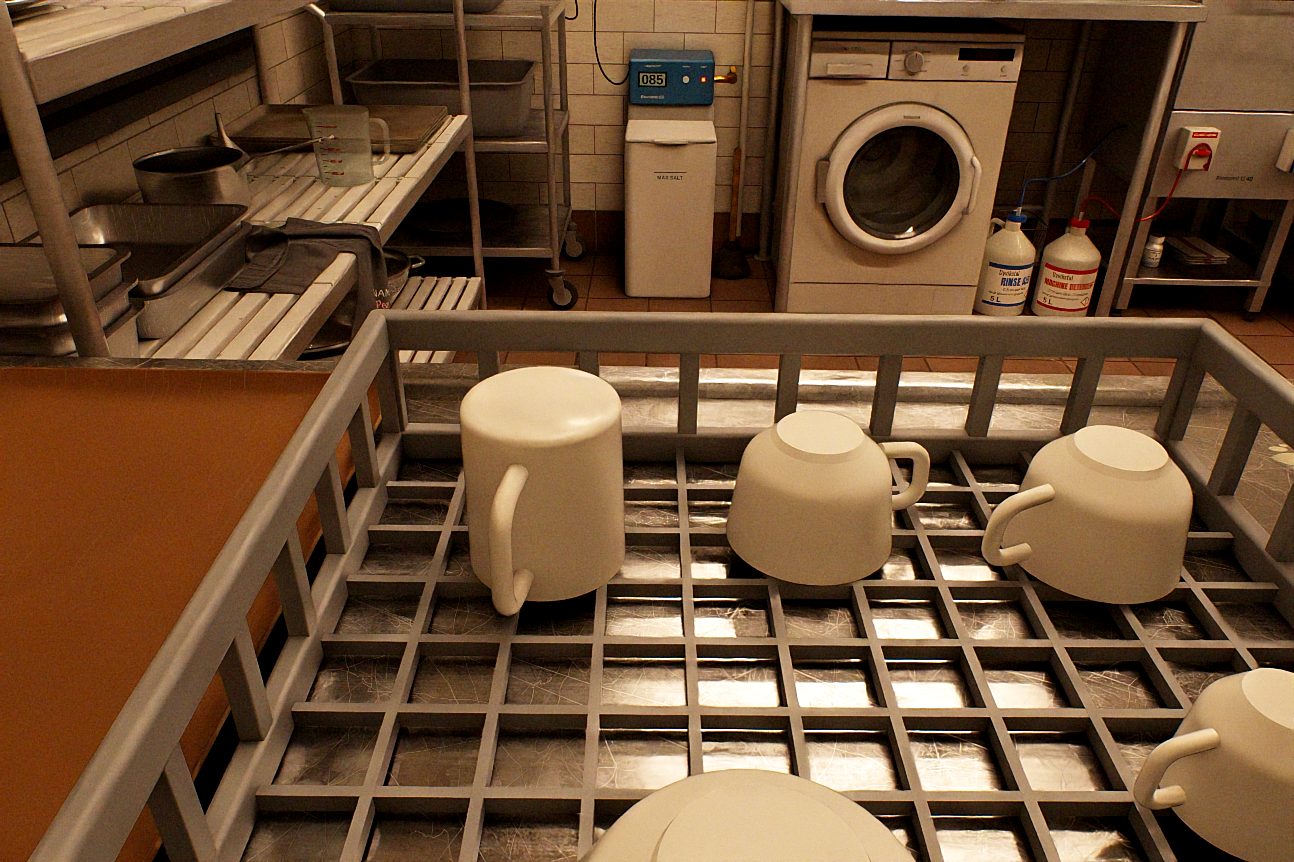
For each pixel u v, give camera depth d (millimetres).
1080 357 566
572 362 2694
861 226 2792
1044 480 481
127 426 627
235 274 1453
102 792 266
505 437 429
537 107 3230
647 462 604
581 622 475
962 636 451
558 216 3189
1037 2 2418
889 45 2566
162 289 1233
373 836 368
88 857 257
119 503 552
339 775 393
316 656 439
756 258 3422
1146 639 451
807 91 2634
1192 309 3075
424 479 584
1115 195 3344
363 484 536
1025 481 500
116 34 856
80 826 257
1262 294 2943
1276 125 2664
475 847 353
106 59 840
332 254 1526
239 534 369
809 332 556
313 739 409
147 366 685
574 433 432
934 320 555
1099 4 2416
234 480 574
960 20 2771
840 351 563
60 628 460
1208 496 546
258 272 1463
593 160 3318
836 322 554
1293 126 2664
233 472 581
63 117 1589
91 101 1667
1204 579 508
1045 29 3074
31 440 611
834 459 469
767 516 479
